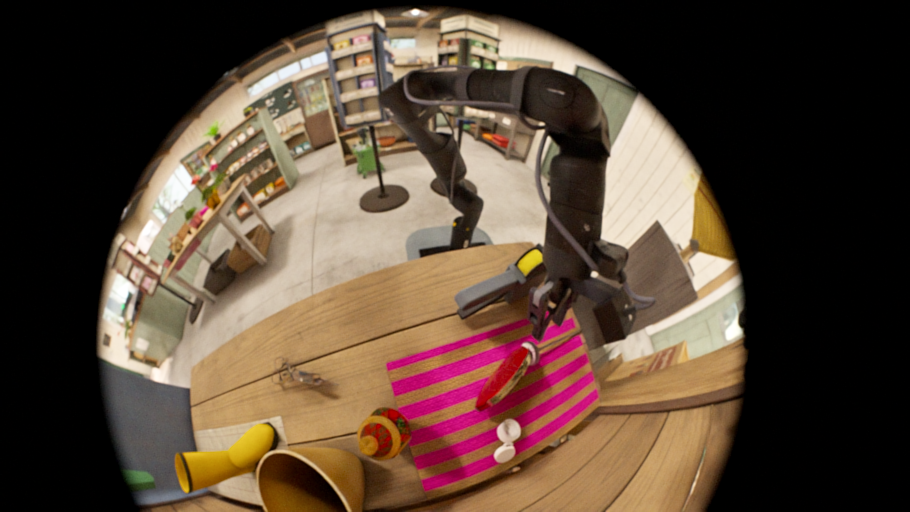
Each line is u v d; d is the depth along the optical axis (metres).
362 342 0.345
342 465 0.189
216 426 0.280
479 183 1.469
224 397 0.305
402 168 1.568
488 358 0.329
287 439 0.290
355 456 0.276
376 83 0.319
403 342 0.343
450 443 0.291
